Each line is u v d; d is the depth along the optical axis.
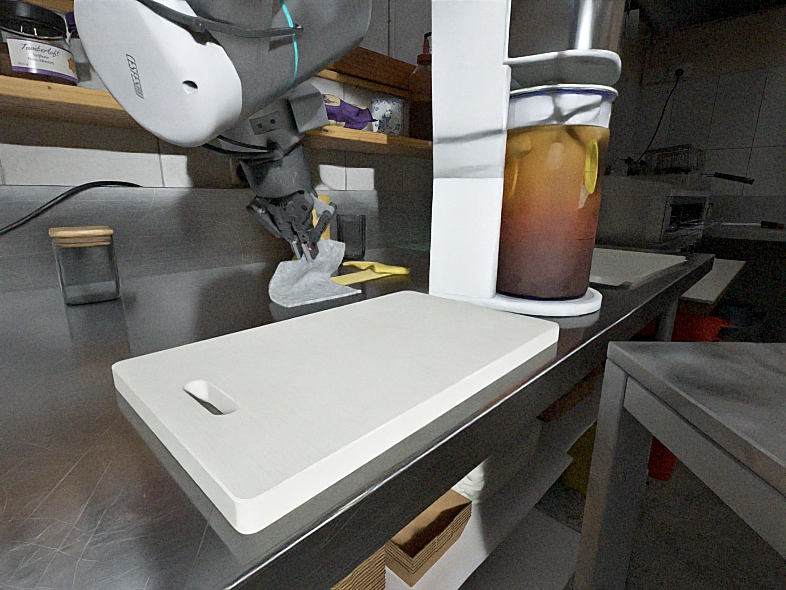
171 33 0.214
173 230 0.737
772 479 0.203
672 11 2.422
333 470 0.209
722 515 1.367
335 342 0.362
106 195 0.657
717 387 0.276
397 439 0.245
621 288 0.663
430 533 0.575
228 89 0.248
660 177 2.131
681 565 1.180
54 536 0.178
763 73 2.218
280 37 0.270
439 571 0.544
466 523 0.588
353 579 0.439
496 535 0.607
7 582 0.157
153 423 0.250
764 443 0.214
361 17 0.343
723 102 2.352
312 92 0.420
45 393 0.303
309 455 0.206
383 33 4.031
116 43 0.231
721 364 0.314
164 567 0.164
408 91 1.134
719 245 2.480
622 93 2.377
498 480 0.687
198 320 0.477
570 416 0.929
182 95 0.236
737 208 2.361
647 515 1.364
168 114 0.254
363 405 0.255
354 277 0.717
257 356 0.329
